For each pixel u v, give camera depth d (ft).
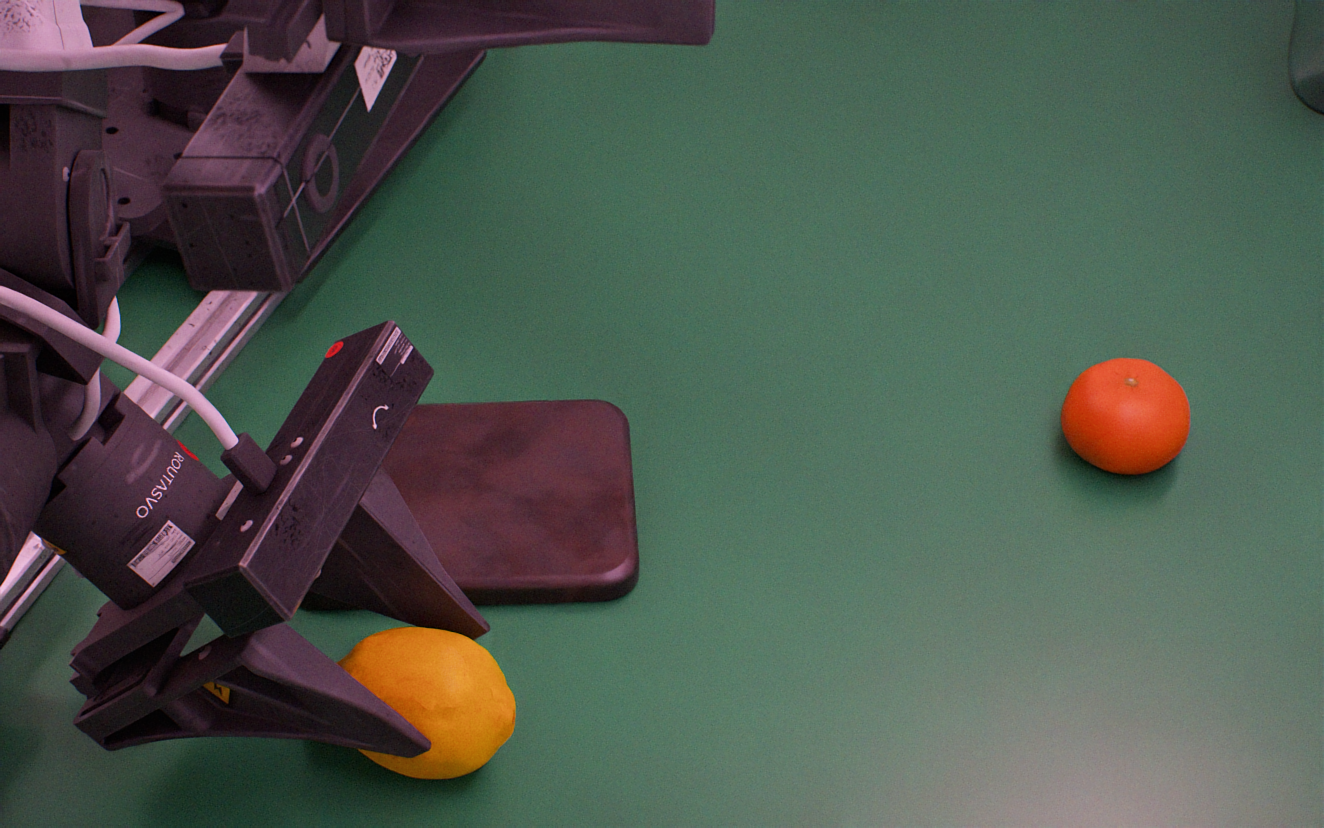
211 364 3.410
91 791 2.865
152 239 3.542
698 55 4.063
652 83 3.999
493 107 3.943
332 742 2.780
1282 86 4.003
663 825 2.832
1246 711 2.970
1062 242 3.680
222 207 1.776
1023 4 4.189
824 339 3.503
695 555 3.169
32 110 2.509
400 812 2.844
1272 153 3.859
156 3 3.533
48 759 2.902
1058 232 3.699
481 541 3.129
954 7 4.181
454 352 3.476
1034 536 3.199
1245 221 3.723
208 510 2.752
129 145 3.651
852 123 3.915
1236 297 3.582
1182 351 3.488
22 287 2.556
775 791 2.871
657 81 4.003
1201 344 3.500
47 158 2.516
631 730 2.941
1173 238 3.690
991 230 3.702
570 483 3.212
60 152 2.531
